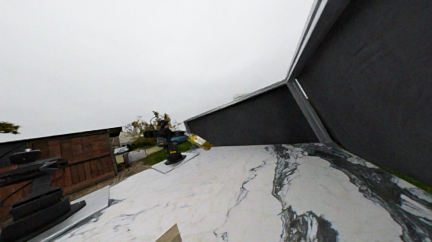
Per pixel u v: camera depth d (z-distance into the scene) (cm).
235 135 84.7
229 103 79.1
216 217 23.1
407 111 15.6
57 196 38.4
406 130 17.3
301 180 28.2
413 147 17.8
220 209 25.0
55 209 35.6
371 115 22.7
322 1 14.7
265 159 46.6
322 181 26.1
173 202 31.8
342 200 20.2
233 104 80.6
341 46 20.3
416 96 13.9
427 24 10.6
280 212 20.7
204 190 34.2
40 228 32.1
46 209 34.4
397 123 18.0
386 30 13.6
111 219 30.7
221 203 26.8
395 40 13.2
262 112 67.3
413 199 17.5
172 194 36.3
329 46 23.0
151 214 28.8
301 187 25.8
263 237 17.2
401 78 14.4
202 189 35.0
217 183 36.5
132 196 41.6
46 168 28.0
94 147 287.3
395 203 17.6
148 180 54.7
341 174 27.0
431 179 18.0
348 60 20.4
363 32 15.9
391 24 12.9
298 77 47.0
